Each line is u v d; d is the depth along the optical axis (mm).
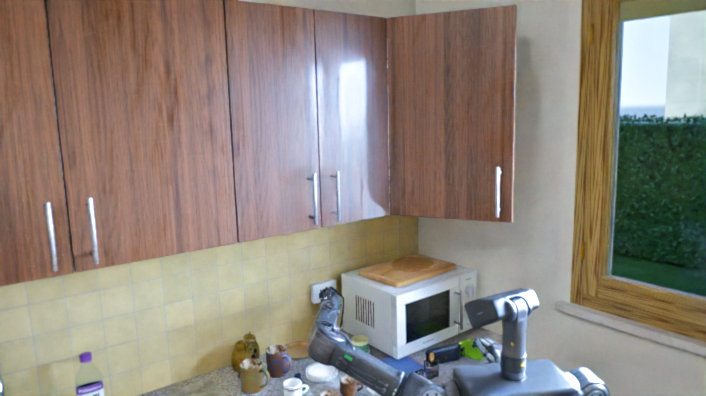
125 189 1342
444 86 1765
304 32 1618
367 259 2316
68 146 1250
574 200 1826
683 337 1571
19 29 1161
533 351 2037
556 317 1936
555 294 1929
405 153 1862
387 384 1331
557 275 1913
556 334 1944
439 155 1810
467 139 1760
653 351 1658
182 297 1809
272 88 1572
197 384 1809
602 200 1737
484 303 1284
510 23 1645
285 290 2068
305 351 2044
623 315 1729
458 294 2077
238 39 1487
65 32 1218
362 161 1817
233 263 1915
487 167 1746
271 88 1570
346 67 1731
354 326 2141
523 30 1909
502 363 1316
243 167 1542
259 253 1978
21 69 1172
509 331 1299
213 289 1877
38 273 1239
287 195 1645
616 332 1753
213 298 1881
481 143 1743
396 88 1838
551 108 1855
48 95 1211
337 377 1844
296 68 1615
